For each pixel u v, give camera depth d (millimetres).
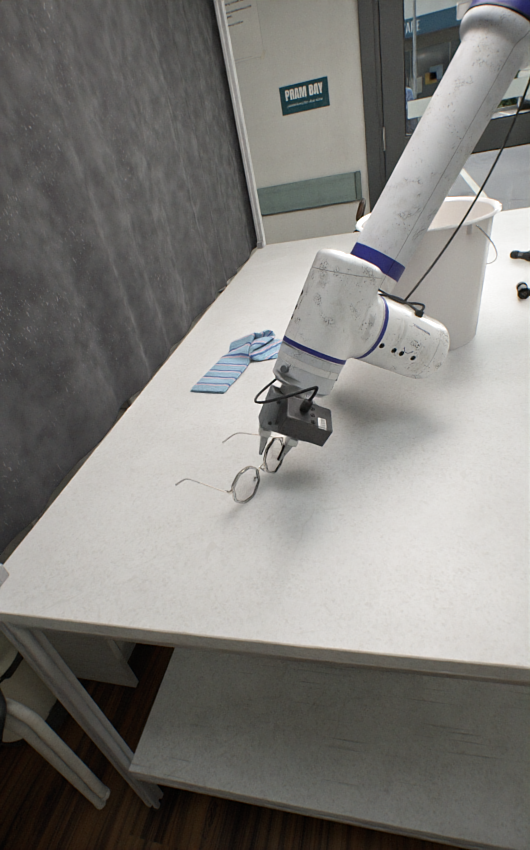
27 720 830
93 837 1041
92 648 1239
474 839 753
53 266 856
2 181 742
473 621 498
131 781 980
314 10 2116
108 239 1036
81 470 887
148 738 981
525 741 850
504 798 789
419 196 746
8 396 754
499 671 462
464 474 685
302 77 2267
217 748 940
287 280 1636
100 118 1020
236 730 962
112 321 1030
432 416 818
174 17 1383
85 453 929
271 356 1127
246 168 1962
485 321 1084
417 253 882
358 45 2150
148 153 1224
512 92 2133
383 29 2101
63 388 868
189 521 714
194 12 1523
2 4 753
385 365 723
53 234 868
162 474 828
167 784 931
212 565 633
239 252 1900
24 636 694
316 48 2192
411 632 501
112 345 1038
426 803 804
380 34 2113
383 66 2175
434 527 614
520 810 772
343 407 896
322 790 848
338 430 837
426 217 765
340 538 630
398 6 2047
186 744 957
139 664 1377
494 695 924
